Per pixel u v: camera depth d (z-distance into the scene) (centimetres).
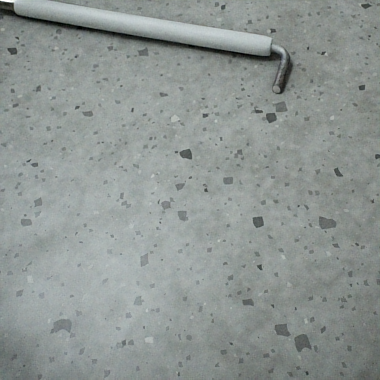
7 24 19.5
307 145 16.6
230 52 18.5
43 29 19.3
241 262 14.9
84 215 15.7
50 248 15.3
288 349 13.7
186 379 13.5
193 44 18.5
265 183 16.0
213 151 16.6
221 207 15.7
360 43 18.5
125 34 19.1
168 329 14.1
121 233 15.4
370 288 14.4
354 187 15.8
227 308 14.3
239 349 13.8
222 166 16.3
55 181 16.3
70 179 16.3
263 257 14.9
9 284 14.9
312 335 13.9
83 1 19.9
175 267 14.9
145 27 18.5
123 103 17.6
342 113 17.1
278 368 13.5
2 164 16.7
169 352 13.8
